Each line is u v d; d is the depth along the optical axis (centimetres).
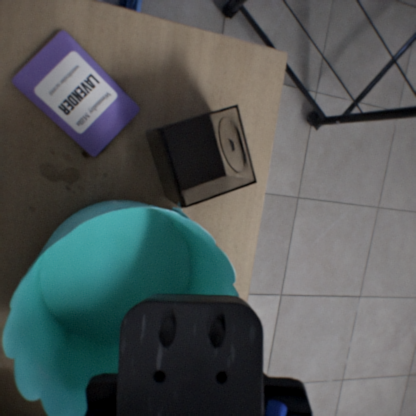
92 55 36.7
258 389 11.8
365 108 148.5
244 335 12.0
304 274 153.5
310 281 155.1
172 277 43.4
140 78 38.5
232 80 41.7
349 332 166.9
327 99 142.4
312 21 134.8
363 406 178.0
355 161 151.5
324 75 140.2
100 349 40.8
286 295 152.6
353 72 143.9
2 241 37.2
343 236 156.3
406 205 164.1
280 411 14.3
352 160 150.9
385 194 159.4
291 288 152.7
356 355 170.7
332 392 170.1
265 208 142.3
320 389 167.5
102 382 18.7
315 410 168.8
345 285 161.4
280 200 143.8
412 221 166.9
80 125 36.1
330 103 143.1
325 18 136.2
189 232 38.0
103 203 36.7
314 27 135.4
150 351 11.9
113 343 42.4
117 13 36.8
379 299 169.0
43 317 37.3
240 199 44.6
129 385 11.8
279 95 43.8
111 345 42.0
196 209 43.0
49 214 38.1
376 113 105.2
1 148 35.7
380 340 173.8
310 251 152.4
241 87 42.1
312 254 153.0
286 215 145.8
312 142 143.7
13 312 28.7
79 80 35.2
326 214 151.7
